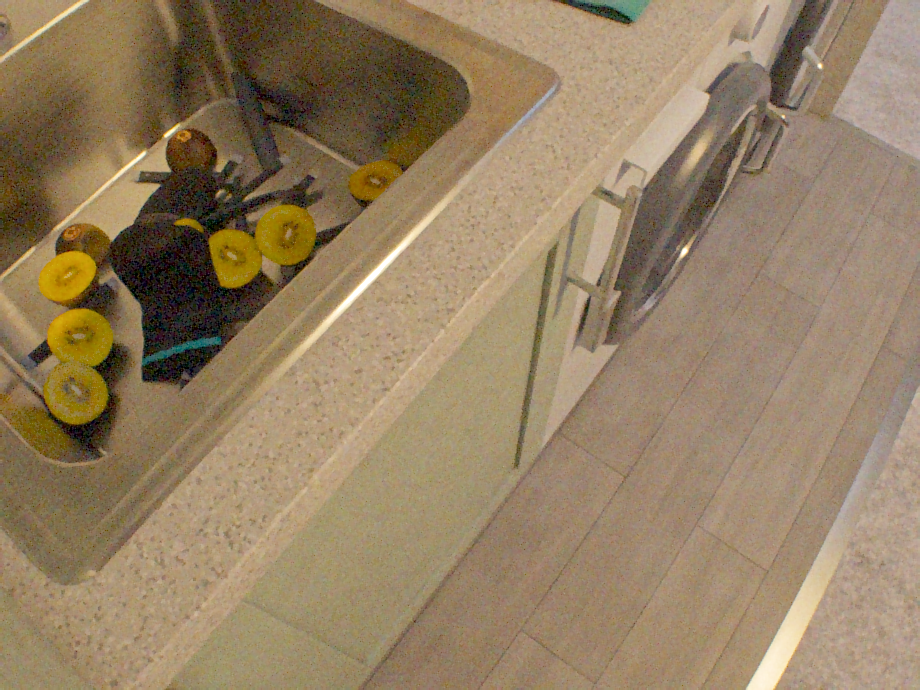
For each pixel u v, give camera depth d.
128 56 0.632
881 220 1.567
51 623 0.328
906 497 1.256
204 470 0.367
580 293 0.824
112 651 0.322
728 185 1.123
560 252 0.596
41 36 0.551
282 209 0.605
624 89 0.499
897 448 1.304
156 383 0.581
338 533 0.541
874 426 1.324
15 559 0.343
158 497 0.356
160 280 0.608
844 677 1.109
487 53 0.515
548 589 1.194
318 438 0.375
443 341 0.413
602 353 1.249
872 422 1.328
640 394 1.366
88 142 0.644
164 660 0.328
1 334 0.606
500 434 0.850
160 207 0.661
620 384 1.377
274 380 0.390
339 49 0.582
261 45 0.649
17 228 0.626
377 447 0.482
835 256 1.518
